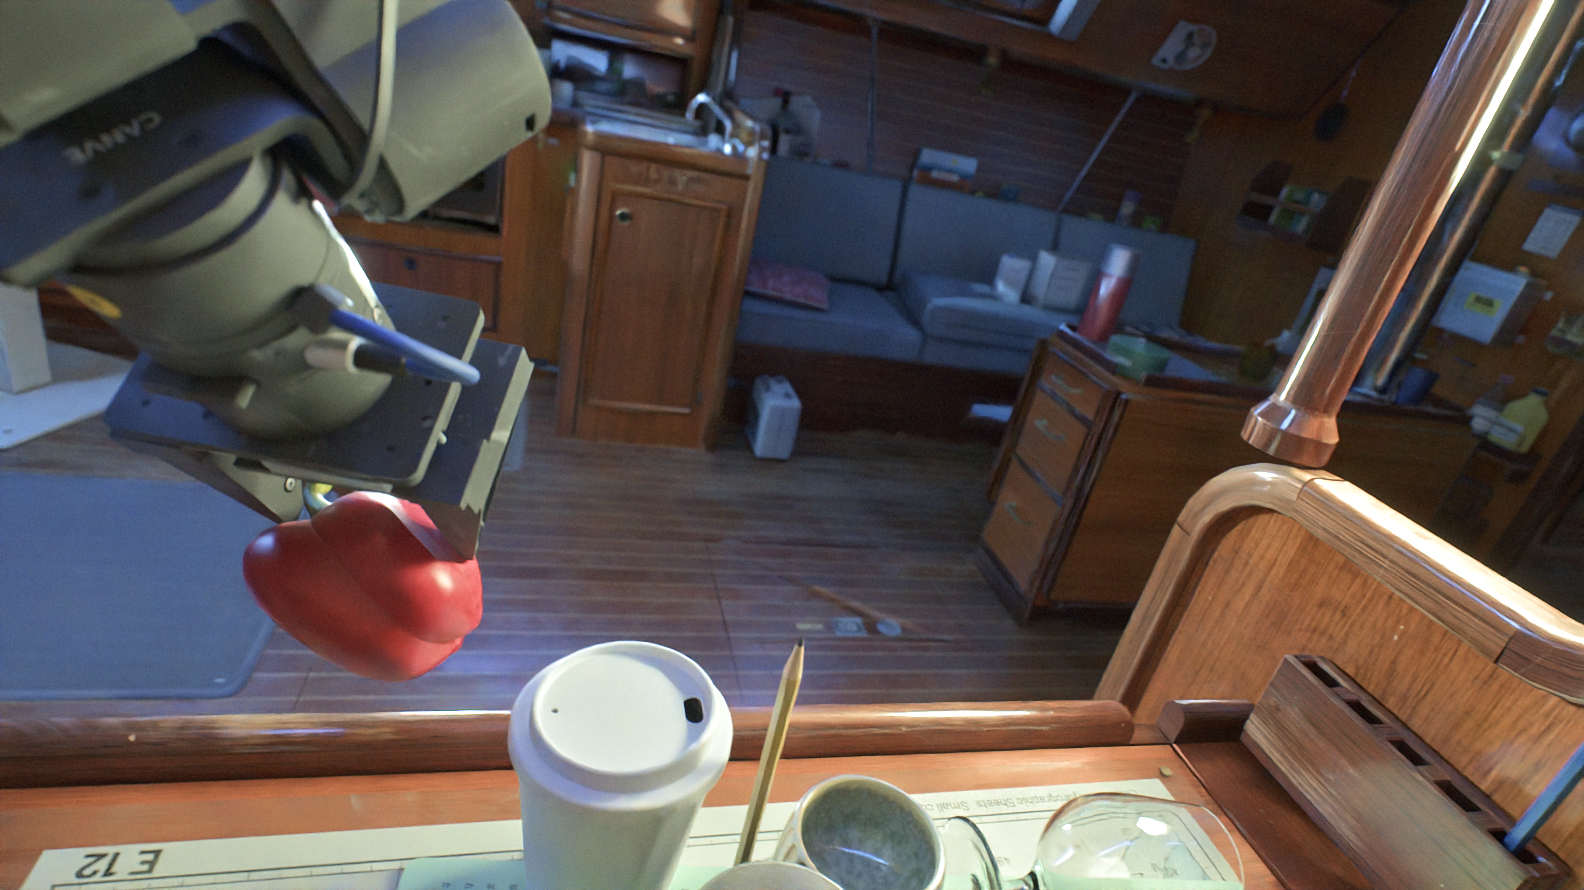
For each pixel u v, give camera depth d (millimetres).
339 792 413
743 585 2074
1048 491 2067
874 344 2900
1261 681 598
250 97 201
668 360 2522
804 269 3102
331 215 2489
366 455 271
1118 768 547
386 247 2551
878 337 2894
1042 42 3112
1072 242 3588
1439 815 443
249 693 1465
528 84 240
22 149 187
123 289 193
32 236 178
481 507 305
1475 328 2495
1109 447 1879
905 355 2951
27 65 158
